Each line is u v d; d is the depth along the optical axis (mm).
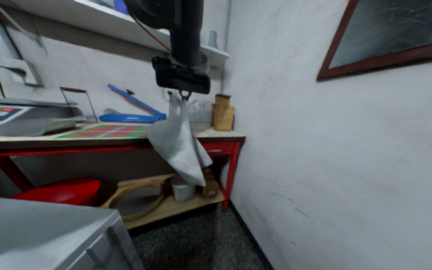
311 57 367
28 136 330
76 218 129
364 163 279
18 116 371
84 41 606
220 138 582
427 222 213
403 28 214
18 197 604
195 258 647
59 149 358
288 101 450
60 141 336
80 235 113
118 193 775
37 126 391
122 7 495
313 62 362
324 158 354
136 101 709
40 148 340
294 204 457
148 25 227
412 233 227
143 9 200
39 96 622
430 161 206
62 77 627
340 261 335
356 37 268
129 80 748
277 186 529
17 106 391
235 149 694
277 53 480
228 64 883
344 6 291
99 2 504
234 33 774
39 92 616
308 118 387
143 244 689
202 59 345
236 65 779
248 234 771
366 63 258
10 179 714
